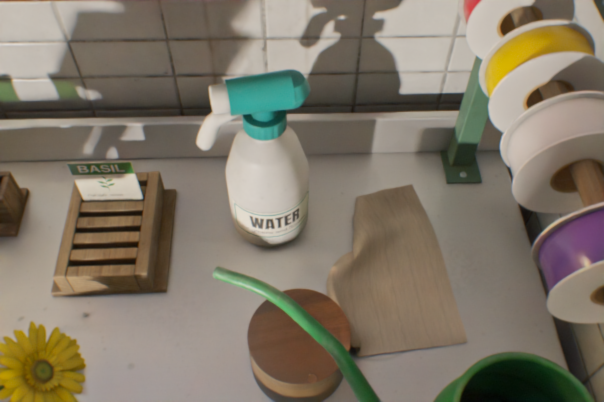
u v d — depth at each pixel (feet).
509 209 2.287
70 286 1.974
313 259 2.136
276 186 1.897
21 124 2.203
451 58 2.233
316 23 2.076
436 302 2.046
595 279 1.081
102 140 2.279
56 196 2.262
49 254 2.118
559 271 1.113
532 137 1.255
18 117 2.352
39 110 2.329
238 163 1.881
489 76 1.447
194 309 2.012
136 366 1.894
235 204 2.014
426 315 2.017
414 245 2.171
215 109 1.687
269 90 1.684
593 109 1.226
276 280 2.084
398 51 2.193
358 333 1.973
